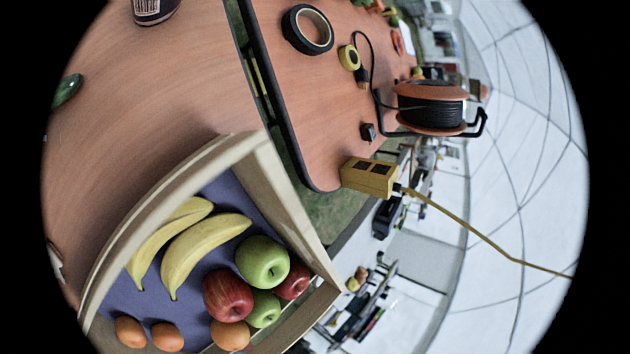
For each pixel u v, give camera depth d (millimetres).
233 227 163
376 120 436
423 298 1988
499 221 1567
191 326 148
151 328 79
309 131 266
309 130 266
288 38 175
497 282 899
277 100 214
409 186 991
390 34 422
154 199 67
